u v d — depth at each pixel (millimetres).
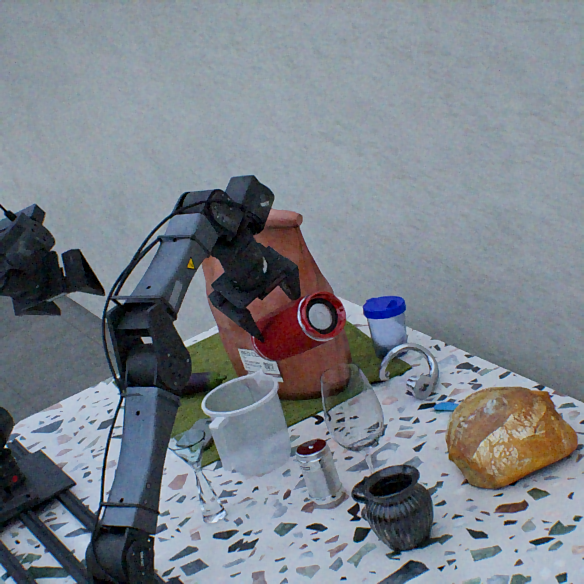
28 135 5367
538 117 2403
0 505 2600
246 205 2301
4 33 5055
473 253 2794
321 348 2635
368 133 2964
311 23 2977
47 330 5653
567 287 2550
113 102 4328
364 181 3075
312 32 2991
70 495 2592
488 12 2400
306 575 2188
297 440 2572
